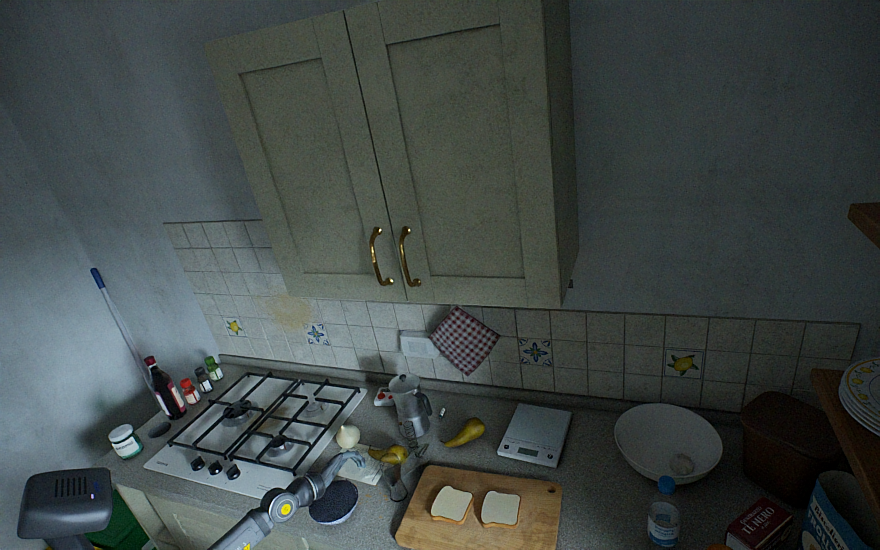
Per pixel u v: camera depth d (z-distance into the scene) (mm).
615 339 1309
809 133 941
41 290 1899
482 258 1001
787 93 923
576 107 1075
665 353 1274
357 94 919
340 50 889
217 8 1283
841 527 806
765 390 1221
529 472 1266
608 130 1072
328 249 1141
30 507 775
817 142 943
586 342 1351
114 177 1744
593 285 1267
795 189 997
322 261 1166
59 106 1673
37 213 1879
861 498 859
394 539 1149
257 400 1743
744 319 1159
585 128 1090
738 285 1131
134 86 1508
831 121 920
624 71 1005
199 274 1822
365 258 1114
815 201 994
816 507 878
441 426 1479
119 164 1701
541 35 758
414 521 1166
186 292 1922
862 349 1099
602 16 976
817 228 1016
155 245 1850
